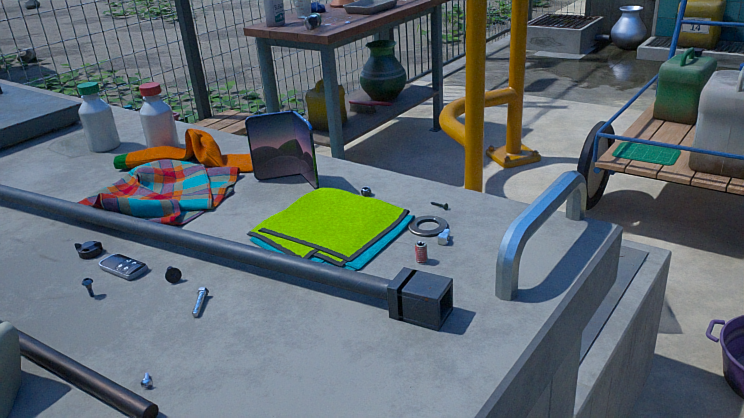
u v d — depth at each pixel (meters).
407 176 1.053
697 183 2.348
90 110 1.220
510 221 0.895
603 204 2.900
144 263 0.845
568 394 0.959
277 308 0.750
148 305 0.774
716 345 2.019
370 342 0.683
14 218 1.018
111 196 0.942
